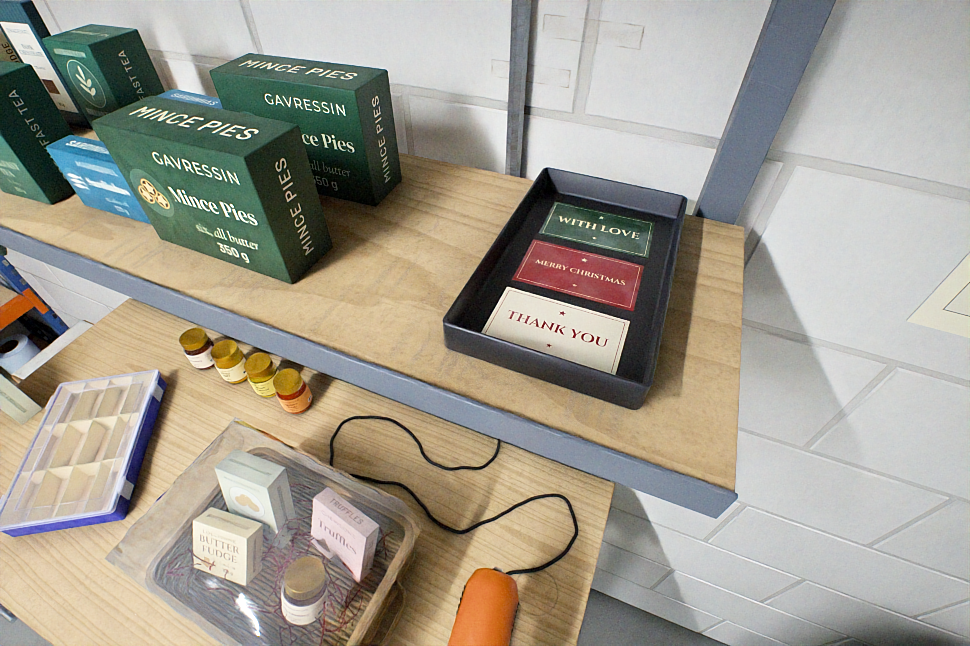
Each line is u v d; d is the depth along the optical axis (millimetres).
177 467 930
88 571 789
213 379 1086
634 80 459
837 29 369
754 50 386
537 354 309
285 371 986
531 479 920
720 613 1295
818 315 553
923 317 499
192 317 401
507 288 390
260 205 339
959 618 862
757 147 410
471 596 604
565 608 762
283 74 425
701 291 395
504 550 827
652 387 326
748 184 435
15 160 451
